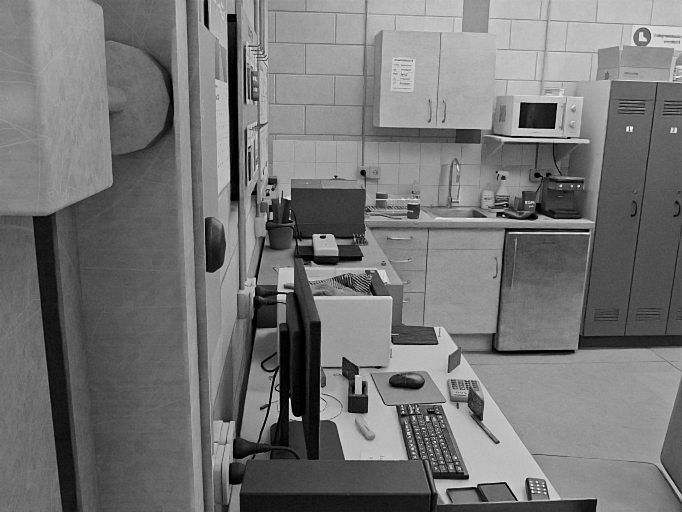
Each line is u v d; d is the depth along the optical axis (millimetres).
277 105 4257
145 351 288
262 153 2676
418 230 3954
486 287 4080
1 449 203
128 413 294
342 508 944
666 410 3443
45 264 282
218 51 1221
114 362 288
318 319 1259
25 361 222
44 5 154
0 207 158
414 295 4054
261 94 2565
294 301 1579
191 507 283
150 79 242
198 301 291
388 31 3883
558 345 4175
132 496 305
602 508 1816
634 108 3928
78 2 178
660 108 3941
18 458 216
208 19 1166
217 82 1209
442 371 2094
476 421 1753
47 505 242
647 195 4070
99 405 292
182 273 257
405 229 3945
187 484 305
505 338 4132
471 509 1192
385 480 973
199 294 291
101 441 297
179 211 251
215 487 1081
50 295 285
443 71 3966
